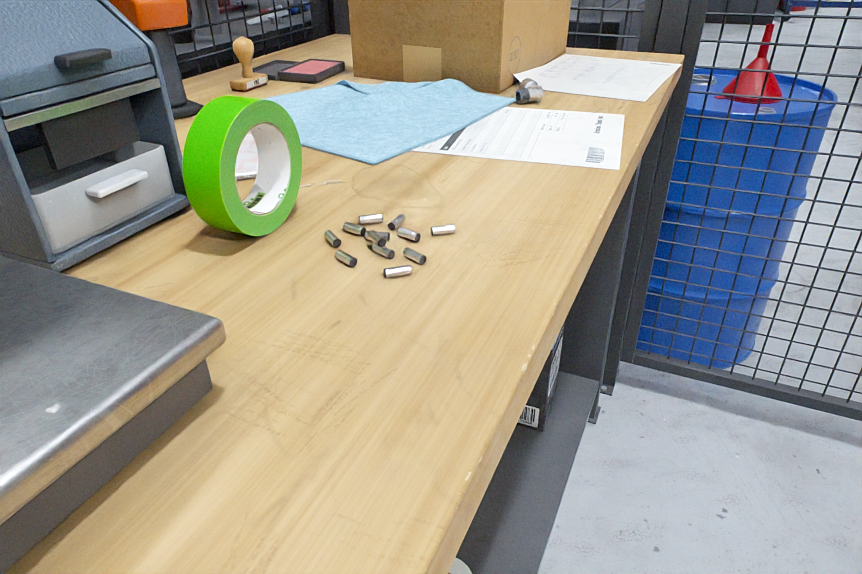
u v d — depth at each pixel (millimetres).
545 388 1310
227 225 514
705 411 1642
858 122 3739
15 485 251
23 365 309
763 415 1629
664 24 1246
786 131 1424
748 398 1684
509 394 370
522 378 387
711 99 1577
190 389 346
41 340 327
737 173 1475
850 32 6181
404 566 274
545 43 1103
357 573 272
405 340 417
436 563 288
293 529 291
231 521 296
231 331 428
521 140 770
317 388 376
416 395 370
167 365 313
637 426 1596
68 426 273
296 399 368
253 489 311
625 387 1724
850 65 4993
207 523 295
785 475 1460
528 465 1295
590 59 1165
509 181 657
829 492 1419
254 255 521
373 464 324
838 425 1598
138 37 521
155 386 308
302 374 387
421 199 619
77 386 295
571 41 1461
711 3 6751
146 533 291
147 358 313
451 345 412
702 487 1430
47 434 269
